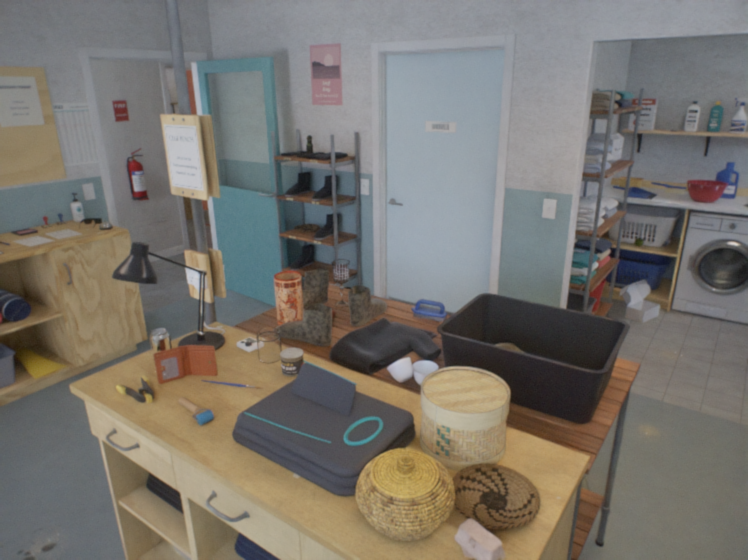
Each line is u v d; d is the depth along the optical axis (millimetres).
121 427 1666
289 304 2226
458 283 3840
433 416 1331
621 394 1753
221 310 4596
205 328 2144
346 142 3988
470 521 1099
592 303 3845
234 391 1698
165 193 5892
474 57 3304
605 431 1567
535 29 2997
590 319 1867
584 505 2138
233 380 1762
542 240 3323
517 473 1289
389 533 1081
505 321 2045
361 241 4178
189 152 1950
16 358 3533
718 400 3227
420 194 3812
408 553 1104
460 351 1739
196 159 1938
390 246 4102
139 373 1811
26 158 3530
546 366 1581
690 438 2884
